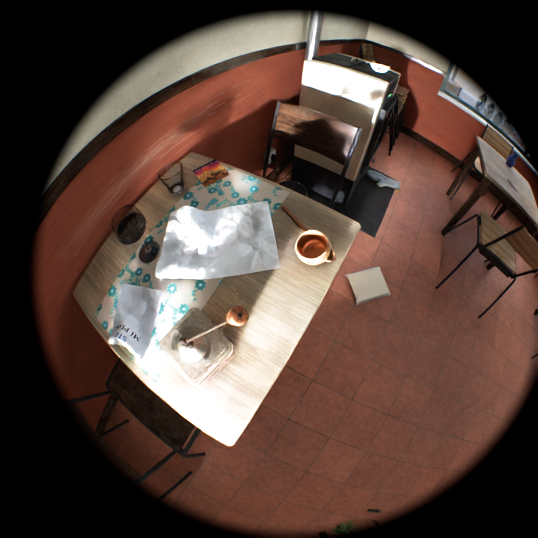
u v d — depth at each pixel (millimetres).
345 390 1192
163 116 593
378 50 1491
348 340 1308
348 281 1453
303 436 1072
